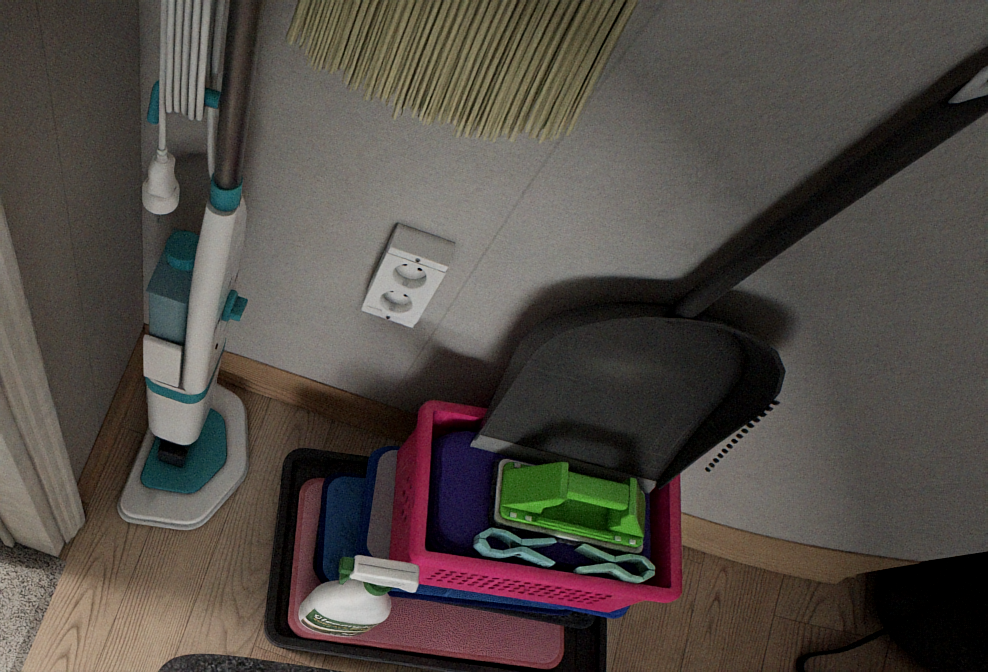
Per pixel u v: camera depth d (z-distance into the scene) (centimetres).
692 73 59.8
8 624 111.4
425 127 66.9
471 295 84.8
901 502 97.2
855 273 71.3
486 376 97.9
